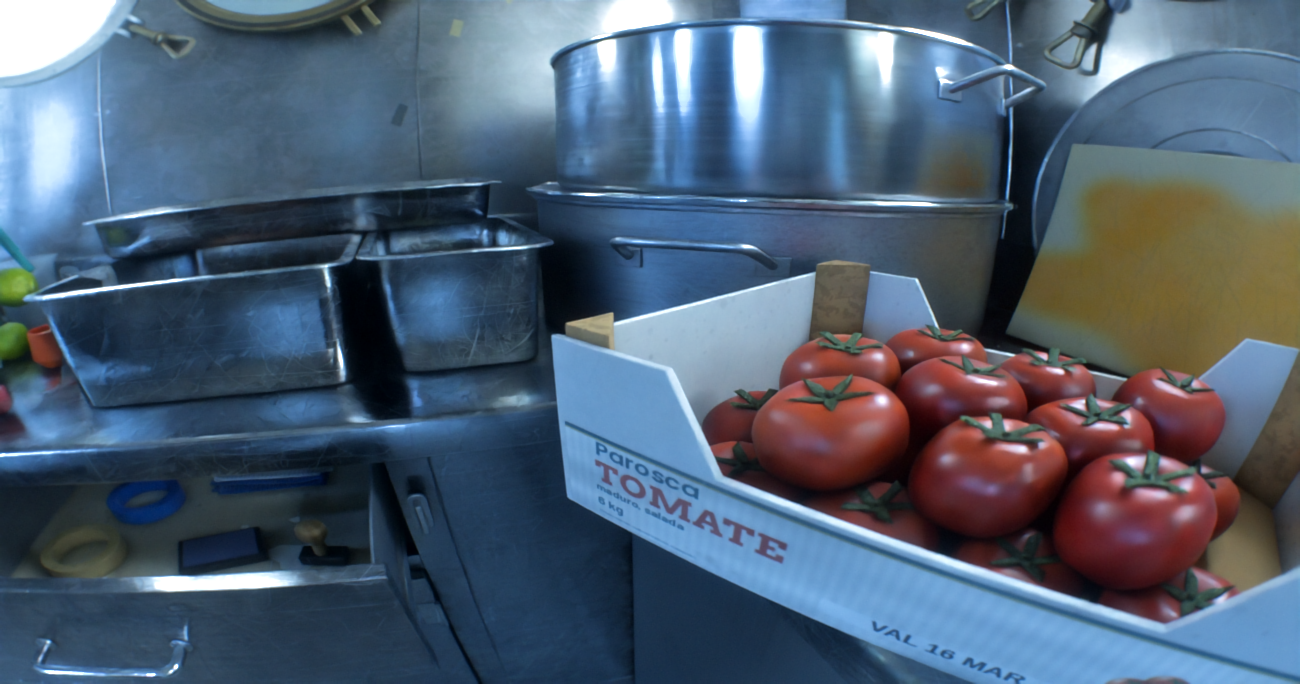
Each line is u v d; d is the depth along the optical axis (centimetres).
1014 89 67.1
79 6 164.5
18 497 44.9
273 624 32.0
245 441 40.8
